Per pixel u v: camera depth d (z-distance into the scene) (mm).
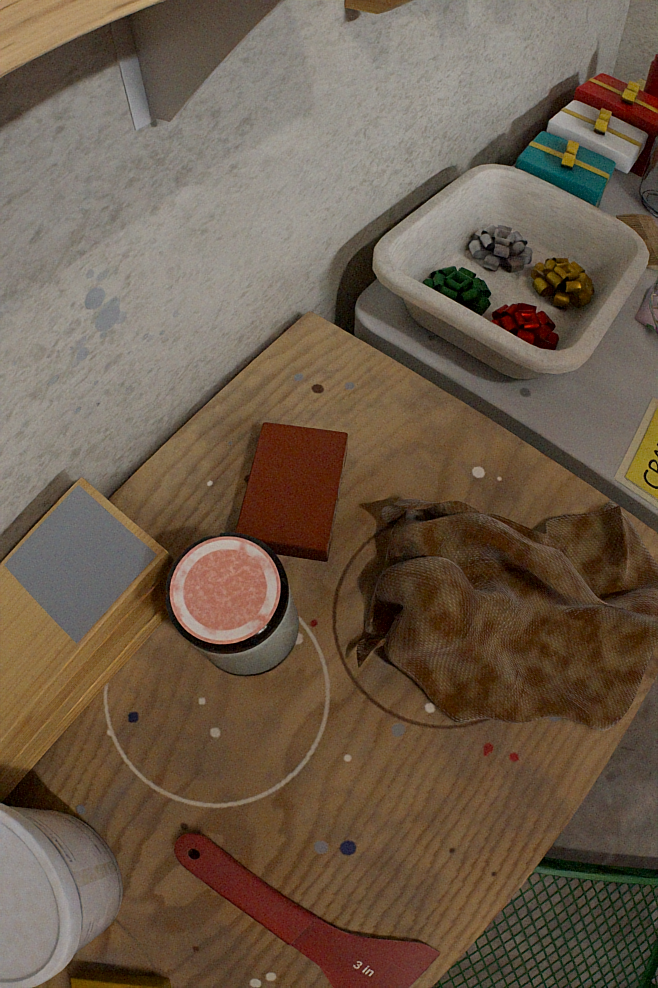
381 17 363
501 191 595
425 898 328
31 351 329
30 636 342
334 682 399
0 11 68
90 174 283
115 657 388
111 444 450
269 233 451
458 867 338
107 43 227
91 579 359
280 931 309
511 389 531
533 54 591
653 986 738
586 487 462
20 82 206
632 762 1024
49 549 368
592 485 509
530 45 569
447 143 583
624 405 522
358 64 388
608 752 367
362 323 570
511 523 437
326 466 445
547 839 342
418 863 340
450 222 572
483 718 376
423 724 384
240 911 326
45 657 336
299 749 378
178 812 358
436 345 555
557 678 390
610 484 490
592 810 987
